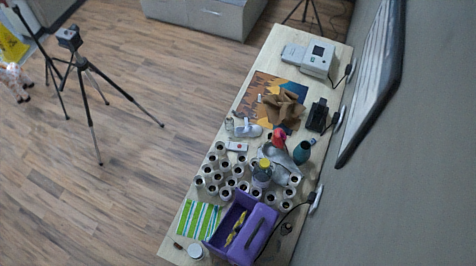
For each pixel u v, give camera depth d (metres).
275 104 1.300
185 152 2.195
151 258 1.820
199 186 1.110
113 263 1.797
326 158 1.184
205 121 2.323
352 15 2.812
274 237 1.069
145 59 2.657
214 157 1.192
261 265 1.019
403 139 0.371
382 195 0.378
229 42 2.744
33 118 2.362
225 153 1.239
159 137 2.258
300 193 1.151
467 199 0.182
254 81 1.421
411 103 0.382
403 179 0.324
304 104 1.355
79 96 2.466
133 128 2.299
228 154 1.237
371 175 0.467
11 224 1.895
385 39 0.629
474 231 0.160
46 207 1.973
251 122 1.311
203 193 1.155
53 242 1.848
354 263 0.378
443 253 0.187
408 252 0.243
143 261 1.809
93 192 2.039
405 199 0.298
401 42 0.507
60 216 1.943
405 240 0.259
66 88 2.516
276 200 1.139
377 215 0.368
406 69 0.453
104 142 2.240
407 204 0.288
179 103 2.409
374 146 0.512
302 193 1.150
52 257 1.795
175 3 2.586
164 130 2.288
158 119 2.337
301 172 1.194
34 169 2.122
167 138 2.253
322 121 1.289
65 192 2.034
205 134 2.267
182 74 2.559
